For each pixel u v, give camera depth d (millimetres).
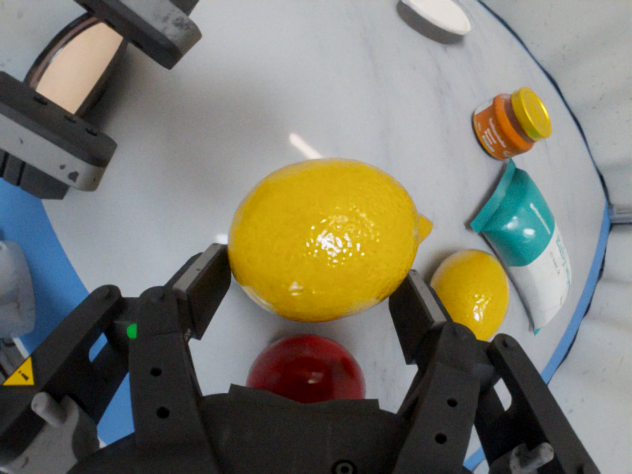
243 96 165
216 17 158
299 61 170
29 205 132
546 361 218
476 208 191
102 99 145
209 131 163
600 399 122
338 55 174
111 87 146
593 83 153
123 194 154
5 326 89
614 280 211
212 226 165
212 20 158
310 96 172
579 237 223
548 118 129
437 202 186
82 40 108
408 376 186
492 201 177
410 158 182
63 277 144
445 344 57
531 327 208
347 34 175
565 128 220
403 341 84
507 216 161
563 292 159
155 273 159
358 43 176
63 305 144
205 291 77
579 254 224
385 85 179
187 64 157
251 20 163
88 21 97
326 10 172
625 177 193
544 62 207
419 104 183
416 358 74
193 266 77
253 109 167
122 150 152
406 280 92
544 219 151
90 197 148
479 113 175
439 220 186
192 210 163
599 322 196
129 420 153
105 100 146
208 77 161
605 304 206
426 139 184
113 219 153
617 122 154
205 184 164
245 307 169
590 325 211
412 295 84
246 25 163
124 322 50
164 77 155
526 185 160
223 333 167
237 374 168
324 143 174
